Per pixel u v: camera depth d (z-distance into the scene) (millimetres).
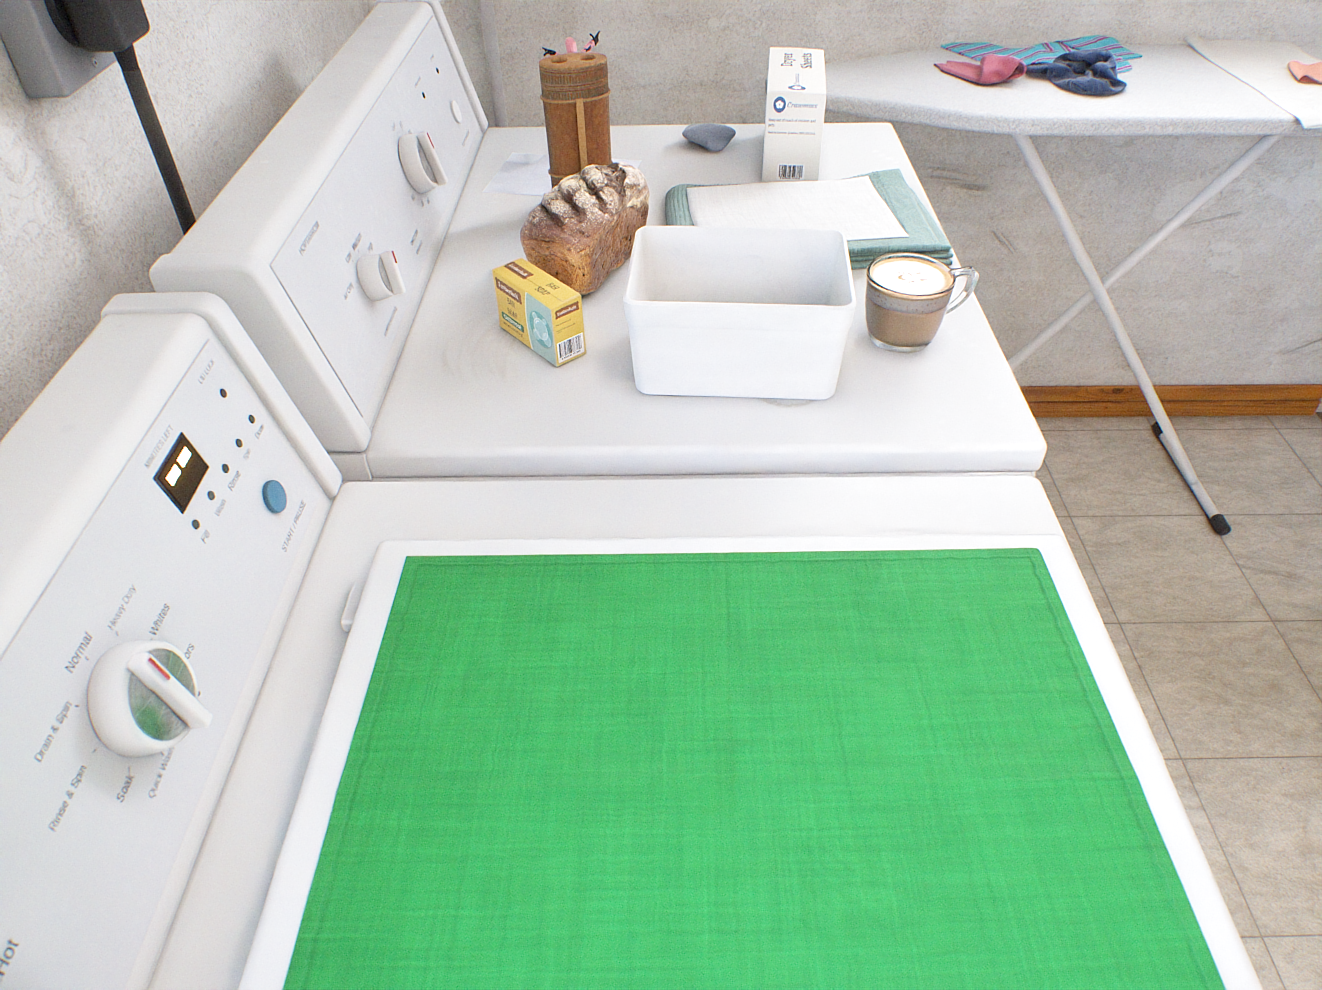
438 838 503
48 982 418
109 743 475
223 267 671
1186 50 1636
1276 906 1401
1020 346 2182
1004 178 1907
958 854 492
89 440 527
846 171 1198
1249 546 1968
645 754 540
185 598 558
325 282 783
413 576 646
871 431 799
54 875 432
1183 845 495
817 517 721
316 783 530
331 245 807
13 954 404
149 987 471
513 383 858
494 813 513
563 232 900
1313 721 1644
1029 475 806
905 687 572
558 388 852
